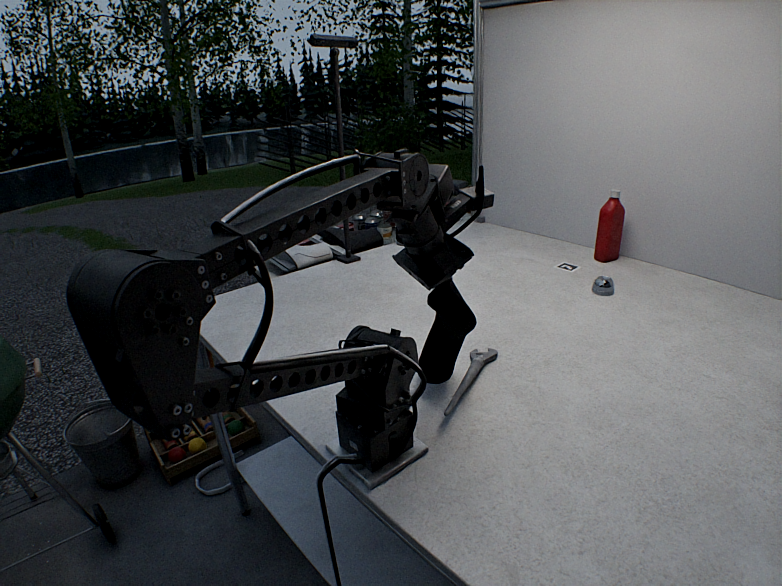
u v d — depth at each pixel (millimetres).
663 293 1225
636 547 514
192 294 312
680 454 656
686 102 1205
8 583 1198
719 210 1234
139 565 1335
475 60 1689
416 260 696
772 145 1060
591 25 1335
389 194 559
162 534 1463
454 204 695
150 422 319
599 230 1438
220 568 1353
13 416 1124
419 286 1313
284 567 1368
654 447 676
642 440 694
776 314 1079
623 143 1400
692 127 1217
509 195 1817
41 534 1398
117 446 1582
